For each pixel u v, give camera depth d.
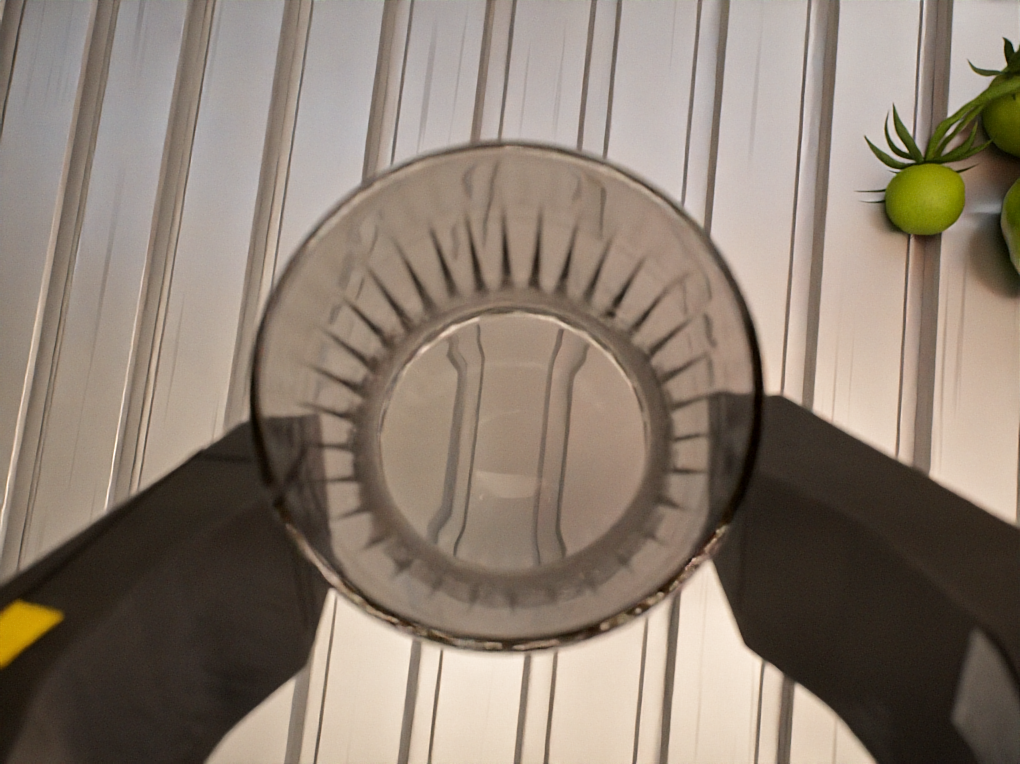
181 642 0.089
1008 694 0.067
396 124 0.311
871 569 0.086
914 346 0.296
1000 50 0.294
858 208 0.291
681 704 0.276
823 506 0.090
